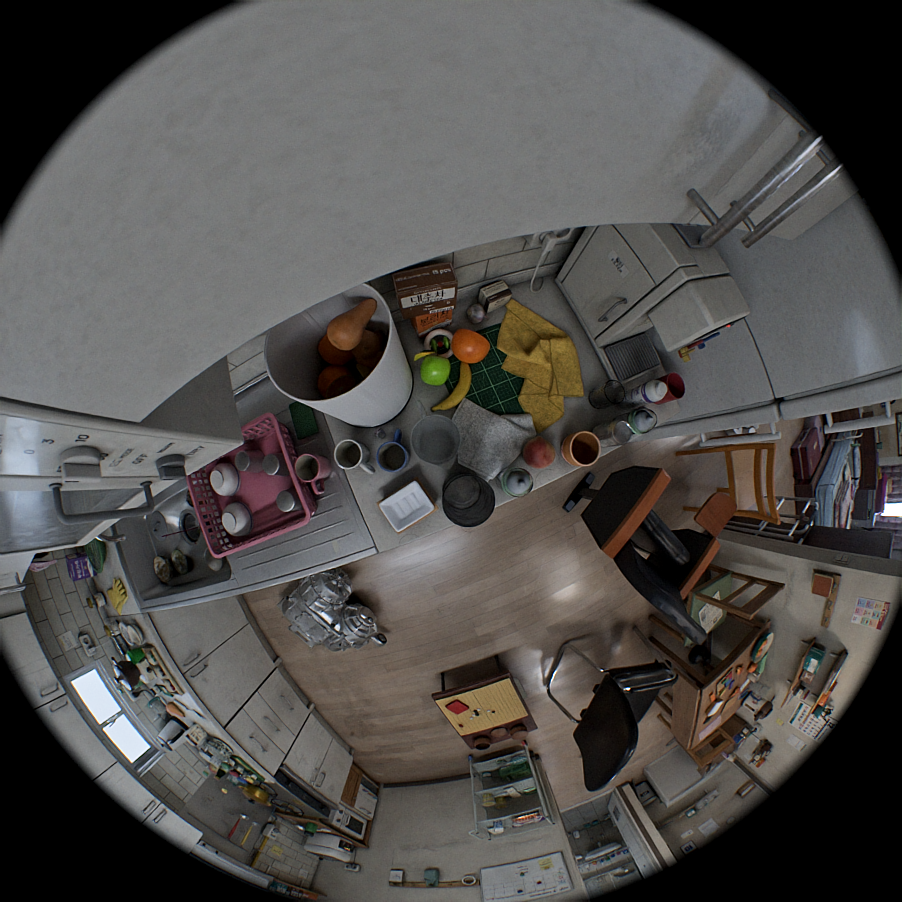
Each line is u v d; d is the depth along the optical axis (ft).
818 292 0.536
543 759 4.438
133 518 2.763
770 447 2.640
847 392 0.523
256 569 2.343
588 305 2.237
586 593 4.938
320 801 2.299
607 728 2.460
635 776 4.022
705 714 2.294
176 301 0.273
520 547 5.045
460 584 4.996
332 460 2.427
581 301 2.304
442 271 1.744
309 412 2.435
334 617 4.244
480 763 4.097
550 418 2.421
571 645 4.567
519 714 3.895
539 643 4.855
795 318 0.836
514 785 3.138
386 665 4.839
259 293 0.366
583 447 2.356
